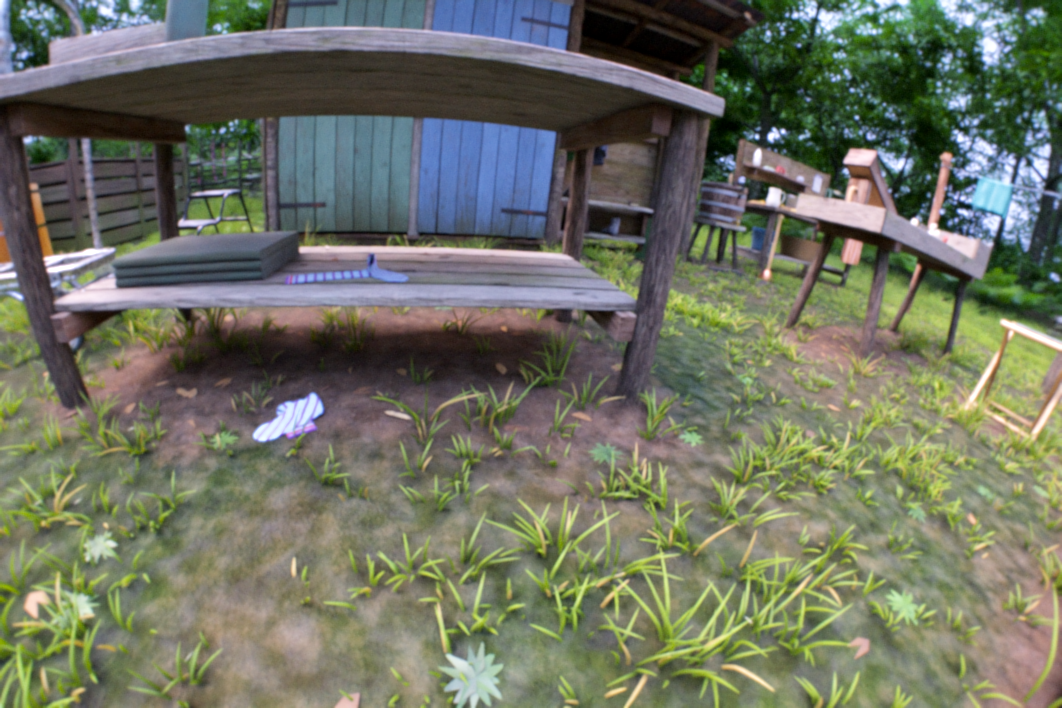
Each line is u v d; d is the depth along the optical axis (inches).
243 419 26.15
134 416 22.71
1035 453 27.03
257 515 18.43
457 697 11.88
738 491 24.55
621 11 93.33
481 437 29.39
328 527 19.07
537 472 26.35
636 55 110.62
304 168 82.32
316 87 25.74
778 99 475.25
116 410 22.58
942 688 9.45
